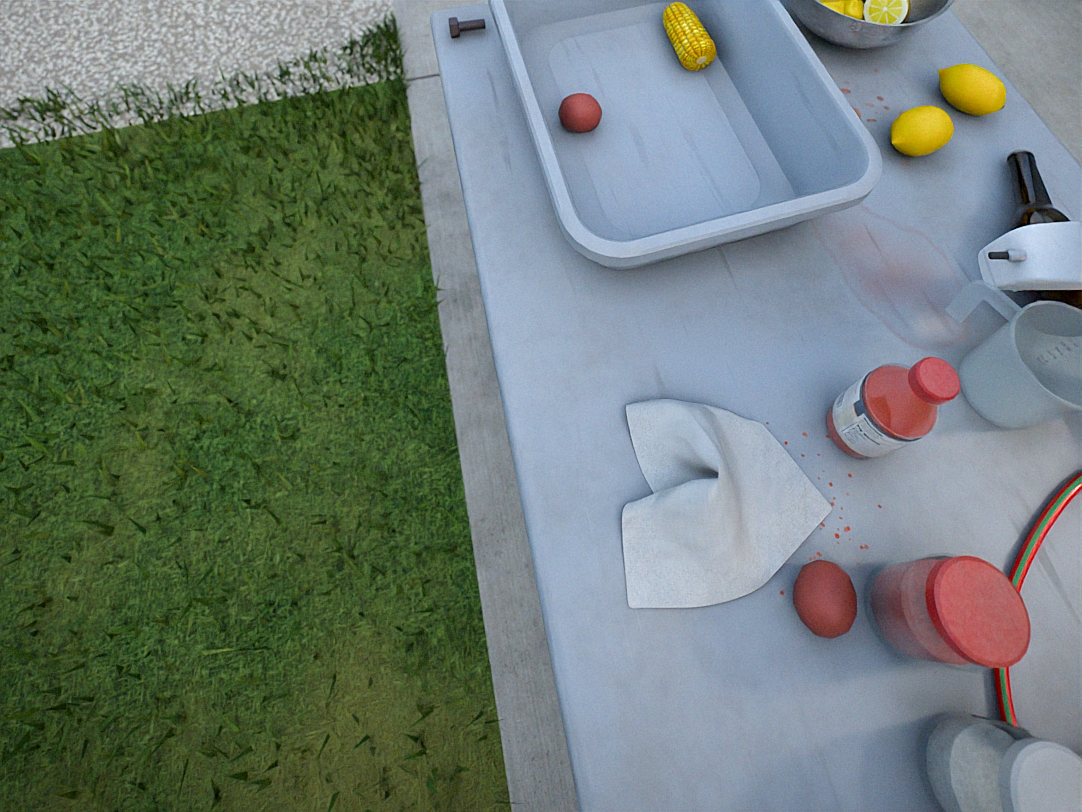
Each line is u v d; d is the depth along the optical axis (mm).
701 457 590
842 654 548
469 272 1530
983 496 615
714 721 524
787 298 725
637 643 552
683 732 520
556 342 696
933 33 957
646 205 785
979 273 743
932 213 787
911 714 527
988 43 1957
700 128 850
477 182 808
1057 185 811
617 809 495
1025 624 462
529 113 707
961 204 794
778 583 576
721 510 566
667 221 773
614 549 590
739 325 707
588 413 655
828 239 766
